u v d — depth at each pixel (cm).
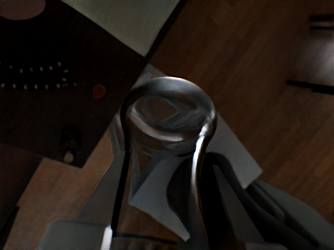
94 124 46.1
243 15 137.1
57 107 42.2
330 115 210.0
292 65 167.7
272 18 145.0
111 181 6.5
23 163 69.5
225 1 129.5
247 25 140.8
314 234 132.3
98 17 38.0
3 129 40.5
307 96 187.9
